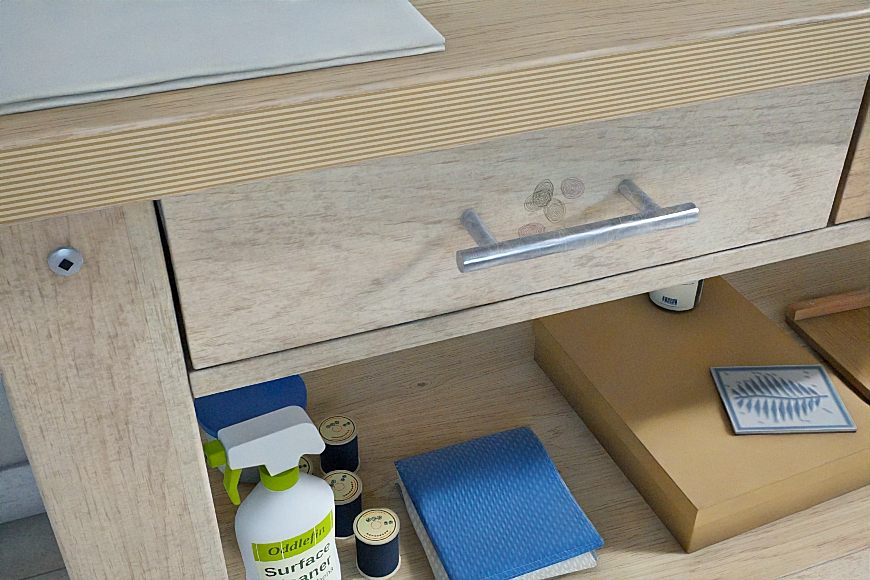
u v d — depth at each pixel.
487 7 0.492
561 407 1.155
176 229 0.469
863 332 1.241
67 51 0.431
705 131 0.551
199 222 0.471
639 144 0.540
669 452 0.997
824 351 1.213
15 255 0.447
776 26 0.476
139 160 0.399
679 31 0.466
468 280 0.551
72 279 0.464
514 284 0.565
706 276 0.619
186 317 0.499
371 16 0.465
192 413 0.536
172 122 0.395
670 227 0.522
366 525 0.941
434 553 0.962
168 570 0.598
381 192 0.498
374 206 0.501
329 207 0.492
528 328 1.275
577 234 0.504
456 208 0.520
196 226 0.471
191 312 0.498
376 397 1.169
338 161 0.432
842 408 1.040
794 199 0.608
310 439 0.783
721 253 0.614
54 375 0.491
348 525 0.988
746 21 0.477
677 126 0.542
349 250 0.511
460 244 0.535
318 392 1.176
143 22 0.459
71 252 0.453
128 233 0.461
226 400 1.047
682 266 0.606
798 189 0.604
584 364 1.107
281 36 0.445
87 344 0.487
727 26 0.471
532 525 0.982
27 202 0.392
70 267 0.456
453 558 0.948
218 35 0.446
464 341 1.254
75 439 0.517
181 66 0.416
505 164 0.515
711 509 0.945
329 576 0.873
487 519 0.987
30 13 0.468
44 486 0.528
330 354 0.546
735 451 0.998
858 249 1.424
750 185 0.588
